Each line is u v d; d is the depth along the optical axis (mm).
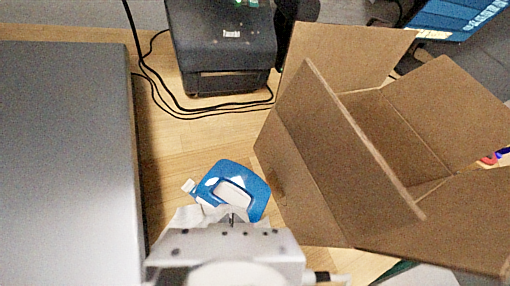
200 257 118
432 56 956
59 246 163
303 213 240
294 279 128
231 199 294
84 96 240
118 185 199
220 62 327
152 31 464
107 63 277
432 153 289
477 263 98
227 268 86
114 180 201
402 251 133
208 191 253
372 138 375
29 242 159
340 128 138
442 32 652
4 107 208
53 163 193
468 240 118
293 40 185
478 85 241
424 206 198
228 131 372
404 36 262
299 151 215
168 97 375
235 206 244
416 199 233
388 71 312
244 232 150
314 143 179
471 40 823
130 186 202
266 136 291
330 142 155
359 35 221
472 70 838
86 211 181
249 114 410
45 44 265
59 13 396
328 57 225
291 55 197
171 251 119
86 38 396
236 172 266
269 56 359
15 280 147
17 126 202
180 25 281
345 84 283
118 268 166
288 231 160
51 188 182
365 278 299
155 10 453
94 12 415
